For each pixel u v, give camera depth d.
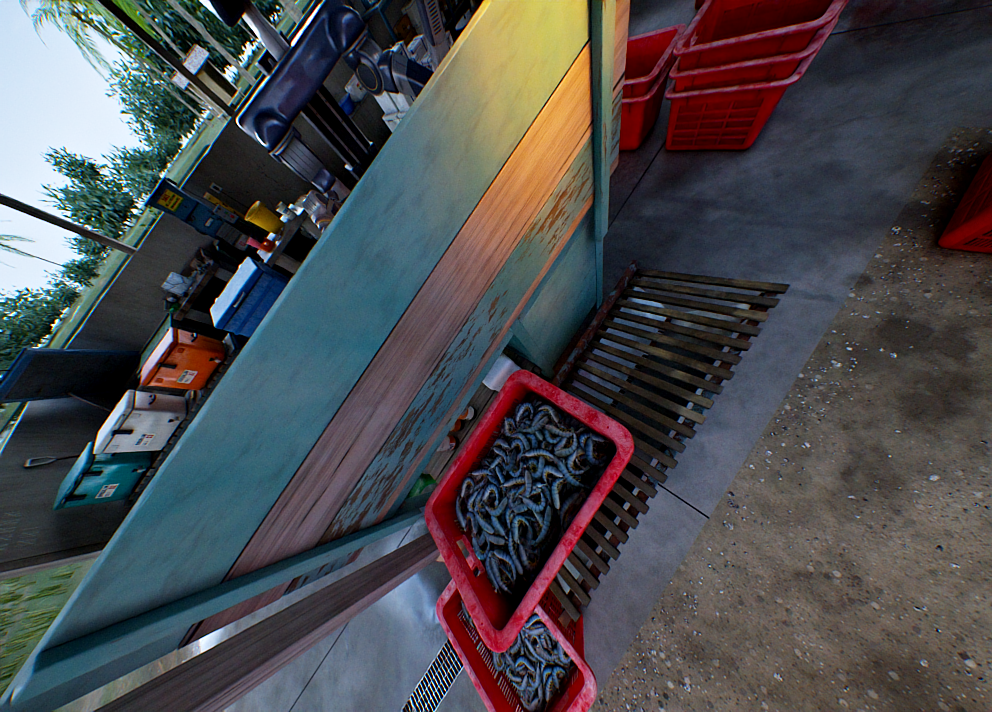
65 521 2.039
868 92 1.188
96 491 2.059
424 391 0.563
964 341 0.837
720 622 0.876
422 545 0.948
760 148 1.324
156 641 0.371
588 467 0.586
